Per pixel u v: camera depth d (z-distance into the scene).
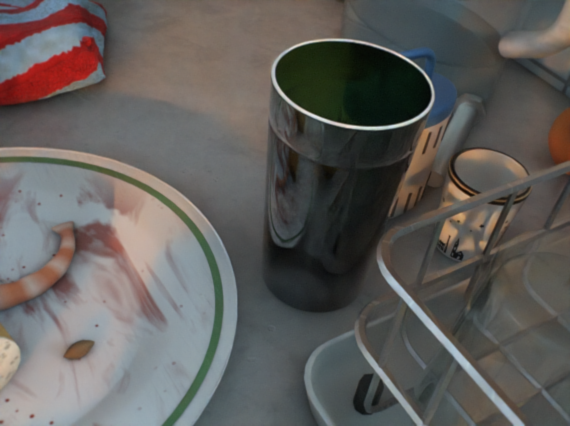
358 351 0.344
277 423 0.319
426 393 0.336
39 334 0.333
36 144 0.447
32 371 0.318
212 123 0.488
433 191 0.460
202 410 0.296
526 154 0.505
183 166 0.449
